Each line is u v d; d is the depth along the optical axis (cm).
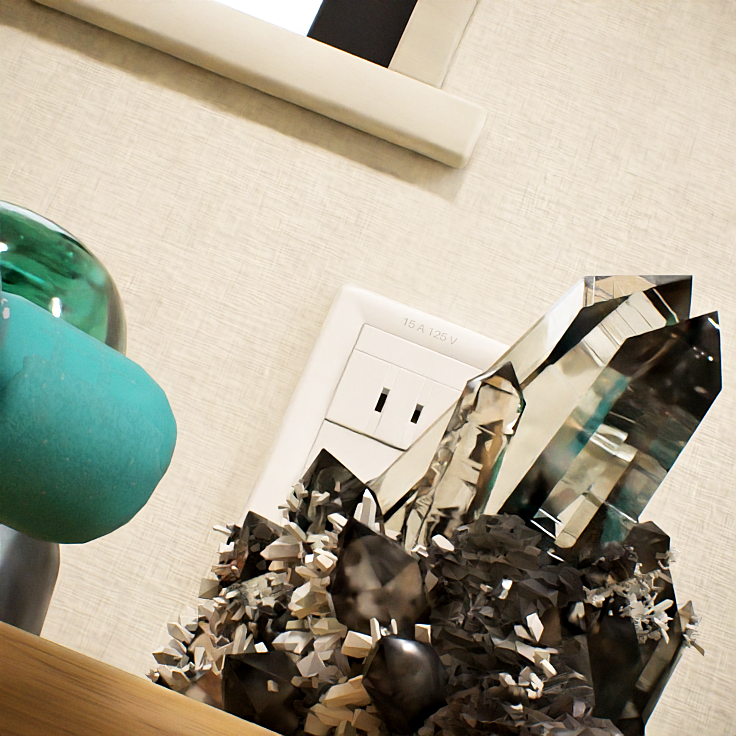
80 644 52.3
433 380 55.7
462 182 59.1
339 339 55.8
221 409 55.3
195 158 58.3
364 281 57.4
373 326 56.1
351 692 17.0
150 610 52.9
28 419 15.7
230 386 55.6
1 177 57.2
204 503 54.2
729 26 62.5
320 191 58.4
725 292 58.8
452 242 58.3
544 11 61.9
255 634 20.6
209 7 59.0
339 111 58.4
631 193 59.7
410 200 58.7
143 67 59.2
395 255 57.9
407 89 58.8
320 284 57.2
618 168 60.0
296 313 56.8
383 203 58.5
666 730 53.4
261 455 55.0
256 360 56.0
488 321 57.5
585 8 62.1
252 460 54.9
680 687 53.9
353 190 58.5
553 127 60.3
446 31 60.1
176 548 53.6
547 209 59.1
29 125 58.0
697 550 55.6
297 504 19.4
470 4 60.6
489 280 58.0
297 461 54.3
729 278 59.0
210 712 12.9
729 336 58.3
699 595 55.0
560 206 59.2
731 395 57.6
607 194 59.6
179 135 58.5
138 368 17.0
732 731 53.7
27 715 12.5
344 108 58.3
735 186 60.3
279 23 76.5
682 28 62.3
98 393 16.2
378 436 54.7
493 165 59.5
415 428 54.9
